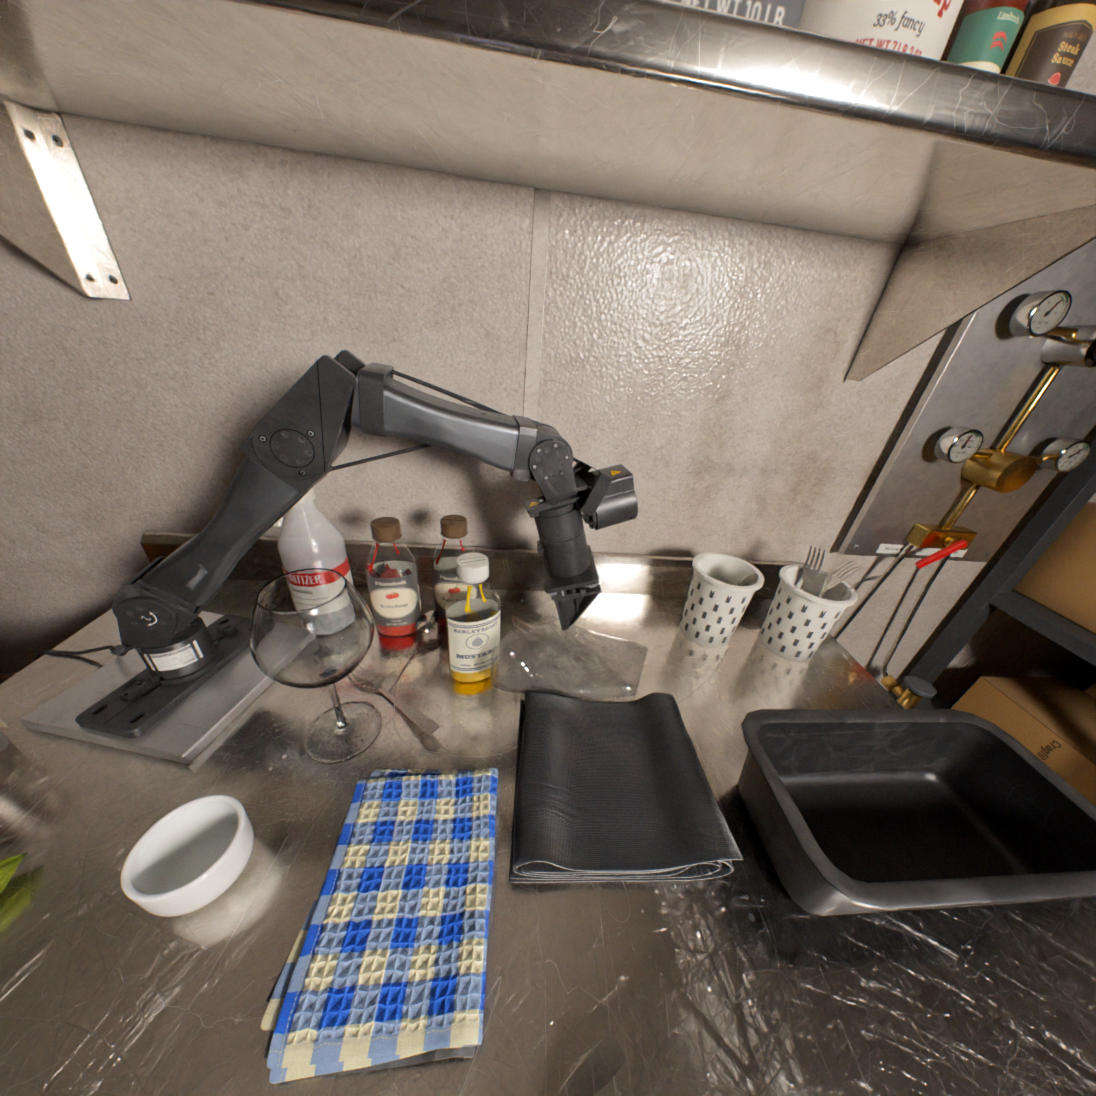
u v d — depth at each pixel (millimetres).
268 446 360
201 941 305
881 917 362
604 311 562
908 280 536
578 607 575
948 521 738
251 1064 259
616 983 308
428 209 491
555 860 346
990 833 431
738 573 669
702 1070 275
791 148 325
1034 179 330
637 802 414
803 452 696
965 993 323
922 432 658
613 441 660
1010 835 418
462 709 510
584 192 482
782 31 251
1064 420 665
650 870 356
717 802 439
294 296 526
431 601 696
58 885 325
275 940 310
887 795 464
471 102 312
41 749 416
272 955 303
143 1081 249
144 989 282
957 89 271
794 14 267
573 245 520
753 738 400
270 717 474
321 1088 254
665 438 664
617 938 331
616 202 501
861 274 562
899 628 950
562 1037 282
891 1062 287
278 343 552
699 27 247
